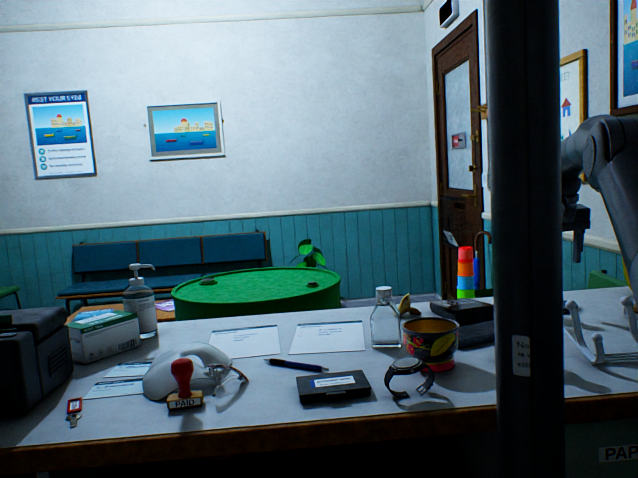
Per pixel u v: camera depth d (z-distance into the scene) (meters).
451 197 4.089
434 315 1.271
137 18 4.433
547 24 0.386
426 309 1.328
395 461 1.173
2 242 4.572
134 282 1.225
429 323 1.002
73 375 1.025
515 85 0.393
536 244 0.403
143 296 1.273
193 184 4.618
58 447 0.750
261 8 4.482
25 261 4.603
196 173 4.609
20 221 4.568
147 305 1.229
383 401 0.825
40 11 4.382
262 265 4.729
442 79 4.182
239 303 1.657
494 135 0.412
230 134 4.587
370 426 0.771
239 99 4.558
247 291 1.851
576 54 2.168
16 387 0.840
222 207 4.656
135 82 4.491
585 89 2.140
